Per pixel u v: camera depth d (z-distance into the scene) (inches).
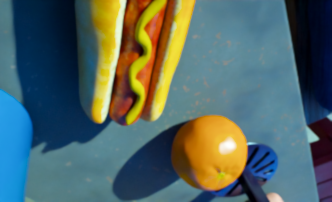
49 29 7.60
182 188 12.53
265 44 9.53
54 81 8.42
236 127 9.73
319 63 16.42
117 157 10.63
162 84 7.32
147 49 6.48
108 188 11.40
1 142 6.68
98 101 7.01
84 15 6.15
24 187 6.97
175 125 10.48
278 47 9.72
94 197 11.49
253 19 8.92
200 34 8.75
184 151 9.27
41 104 8.72
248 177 12.15
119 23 6.11
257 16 8.89
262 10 8.82
